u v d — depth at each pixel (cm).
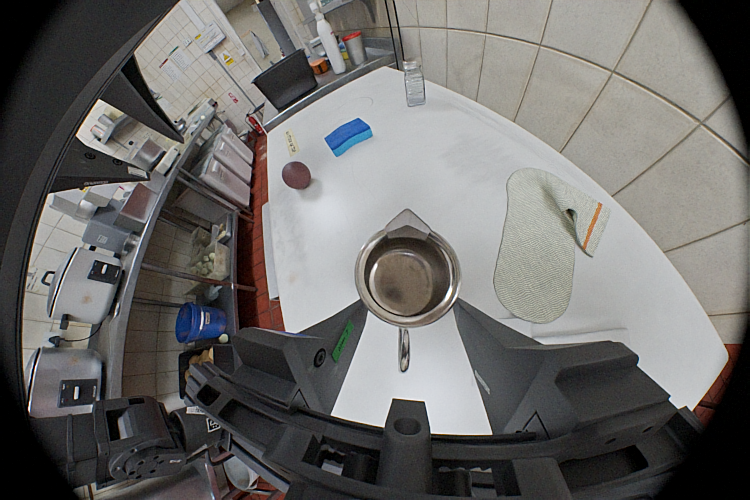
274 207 36.1
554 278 15.2
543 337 13.2
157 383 68.3
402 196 26.5
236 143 199.1
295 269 27.4
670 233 13.2
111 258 53.6
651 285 10.2
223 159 162.2
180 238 135.1
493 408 5.1
